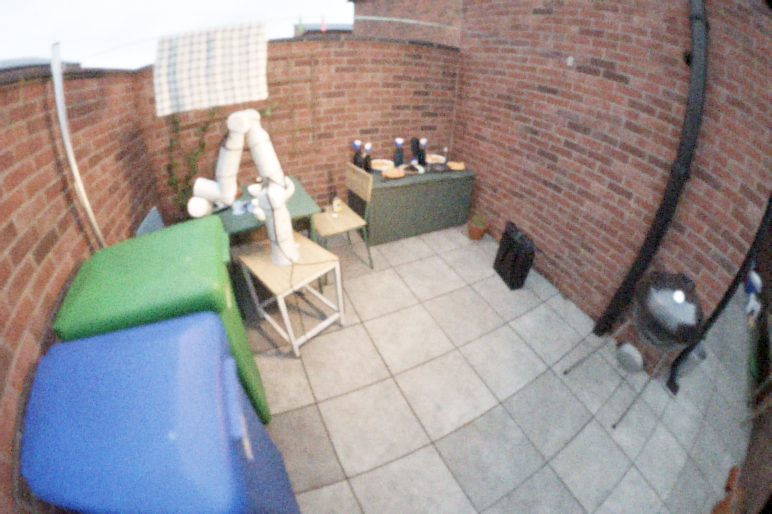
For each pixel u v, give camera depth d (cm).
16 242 37.7
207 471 29.5
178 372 43.0
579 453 99.9
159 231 87.7
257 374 127.8
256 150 119.0
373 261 242.5
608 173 145.6
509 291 210.7
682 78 69.8
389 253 252.1
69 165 64.0
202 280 66.7
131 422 31.9
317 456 112.5
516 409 130.1
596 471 87.7
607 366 143.0
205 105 84.4
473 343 171.1
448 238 273.9
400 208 247.6
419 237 274.9
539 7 137.5
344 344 171.6
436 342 173.0
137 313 57.3
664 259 116.7
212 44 71.8
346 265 237.6
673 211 100.7
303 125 223.5
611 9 88.7
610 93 122.6
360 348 169.4
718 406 77.7
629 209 136.8
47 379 30.6
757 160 38.1
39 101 41.2
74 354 39.4
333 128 238.3
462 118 268.6
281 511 55.1
